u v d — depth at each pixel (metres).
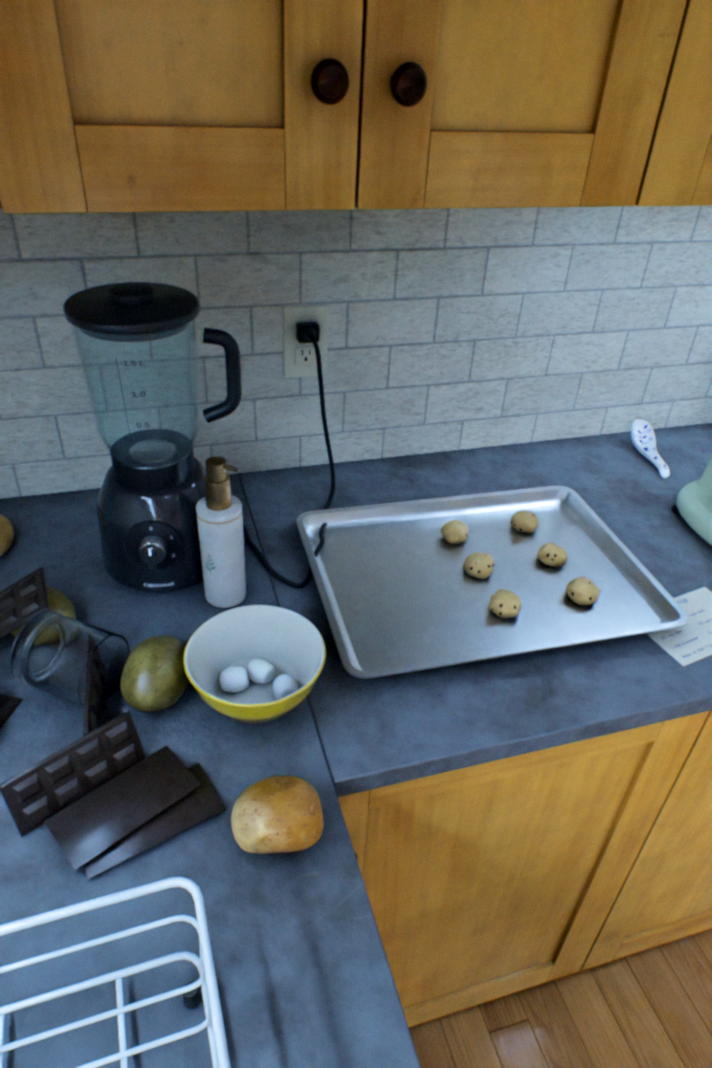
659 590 0.986
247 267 1.033
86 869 0.648
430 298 1.142
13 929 0.494
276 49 0.626
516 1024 1.384
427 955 1.140
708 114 0.763
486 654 0.869
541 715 0.829
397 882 0.972
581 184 0.767
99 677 0.800
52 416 1.076
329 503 1.153
